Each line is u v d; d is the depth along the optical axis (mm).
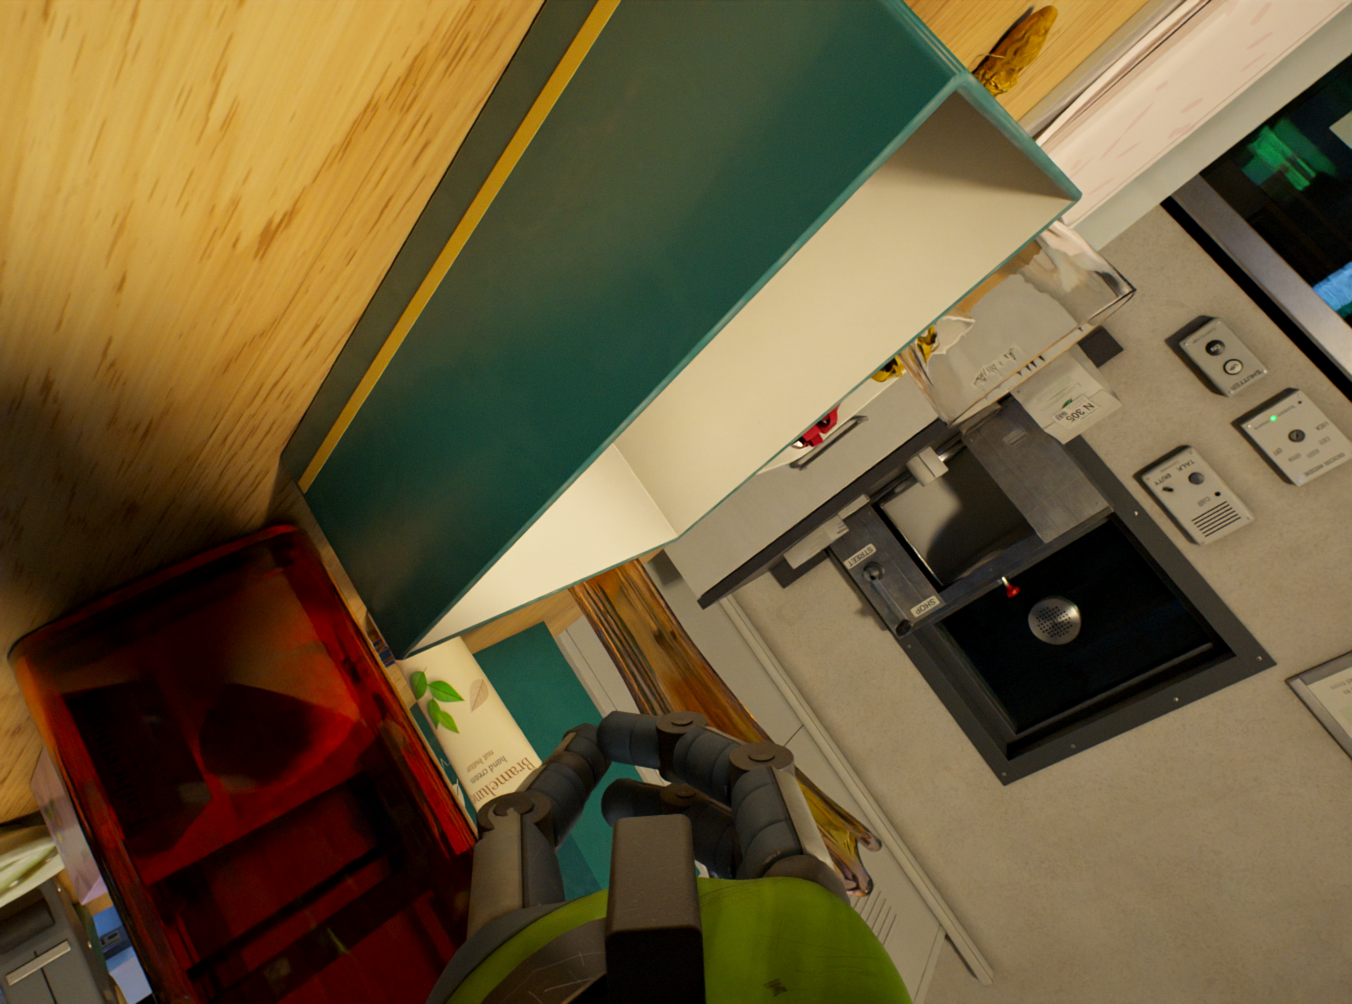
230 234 156
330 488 224
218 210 149
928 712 1912
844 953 133
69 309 149
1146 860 1704
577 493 314
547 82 155
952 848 1927
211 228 152
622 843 133
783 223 132
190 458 211
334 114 147
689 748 223
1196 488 1535
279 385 207
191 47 121
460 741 400
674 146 142
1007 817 1847
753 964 124
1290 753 1543
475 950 138
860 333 277
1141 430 1600
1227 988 1656
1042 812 1804
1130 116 410
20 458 174
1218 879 1637
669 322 149
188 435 202
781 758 207
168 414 191
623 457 348
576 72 151
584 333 161
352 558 224
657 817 141
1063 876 1799
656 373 153
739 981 120
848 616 1987
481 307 177
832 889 155
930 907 1934
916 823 1967
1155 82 380
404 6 136
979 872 1900
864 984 129
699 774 217
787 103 128
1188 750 1634
